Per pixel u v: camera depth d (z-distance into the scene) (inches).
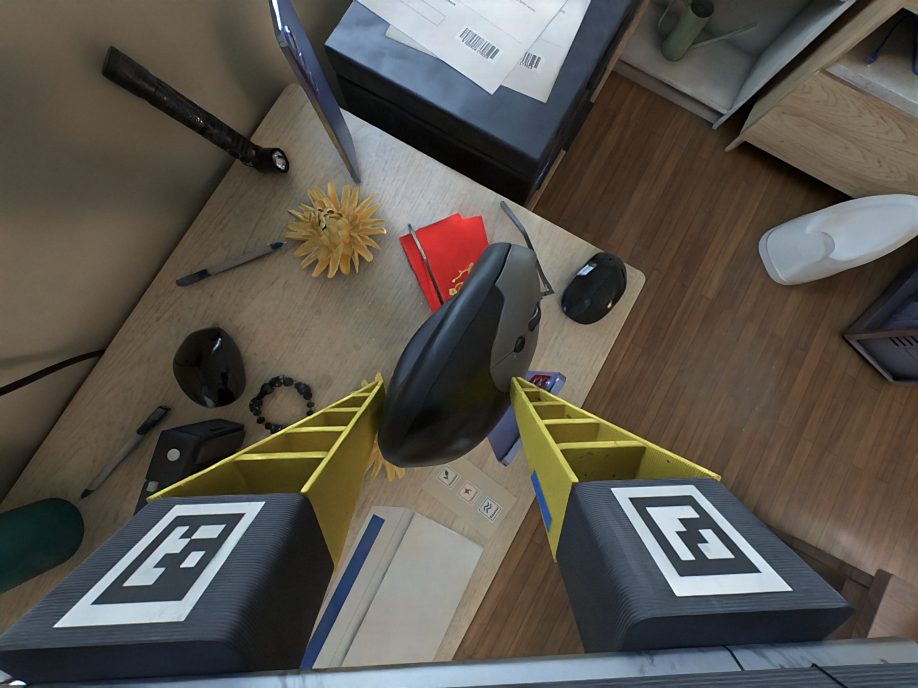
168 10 9.99
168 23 10.15
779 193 45.65
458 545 12.34
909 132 33.29
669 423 42.18
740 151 46.12
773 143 40.55
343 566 12.30
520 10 12.91
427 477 12.67
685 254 44.44
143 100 10.54
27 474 12.34
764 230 45.06
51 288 10.86
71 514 12.00
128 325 12.97
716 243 44.70
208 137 11.40
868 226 39.16
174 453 10.07
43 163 9.25
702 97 43.53
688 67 43.76
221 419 12.57
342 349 13.09
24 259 9.91
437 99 12.50
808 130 37.50
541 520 40.62
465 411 3.90
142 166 11.43
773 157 46.16
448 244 13.04
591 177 45.17
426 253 12.99
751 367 43.16
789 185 45.81
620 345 43.00
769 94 39.99
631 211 44.84
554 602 39.73
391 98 13.35
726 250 44.64
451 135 13.74
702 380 42.83
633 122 46.13
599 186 45.07
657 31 44.16
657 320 43.45
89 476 12.39
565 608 39.70
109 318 13.03
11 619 11.85
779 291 44.27
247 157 12.50
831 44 32.99
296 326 13.13
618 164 45.46
